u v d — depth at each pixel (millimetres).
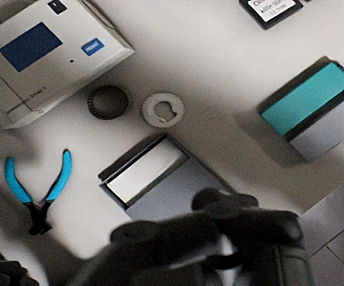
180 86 570
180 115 560
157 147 545
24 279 370
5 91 504
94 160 549
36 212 528
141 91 569
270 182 546
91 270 126
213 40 584
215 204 169
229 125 560
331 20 592
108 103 565
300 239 155
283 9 570
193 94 568
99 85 570
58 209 537
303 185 545
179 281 85
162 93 566
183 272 88
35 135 555
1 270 359
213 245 153
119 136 556
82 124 559
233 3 595
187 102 566
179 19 590
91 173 546
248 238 154
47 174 545
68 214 535
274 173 548
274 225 155
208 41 584
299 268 138
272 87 571
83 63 512
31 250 526
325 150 536
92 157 550
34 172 546
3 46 515
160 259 144
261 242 153
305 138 539
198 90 570
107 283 120
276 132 559
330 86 553
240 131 559
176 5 594
